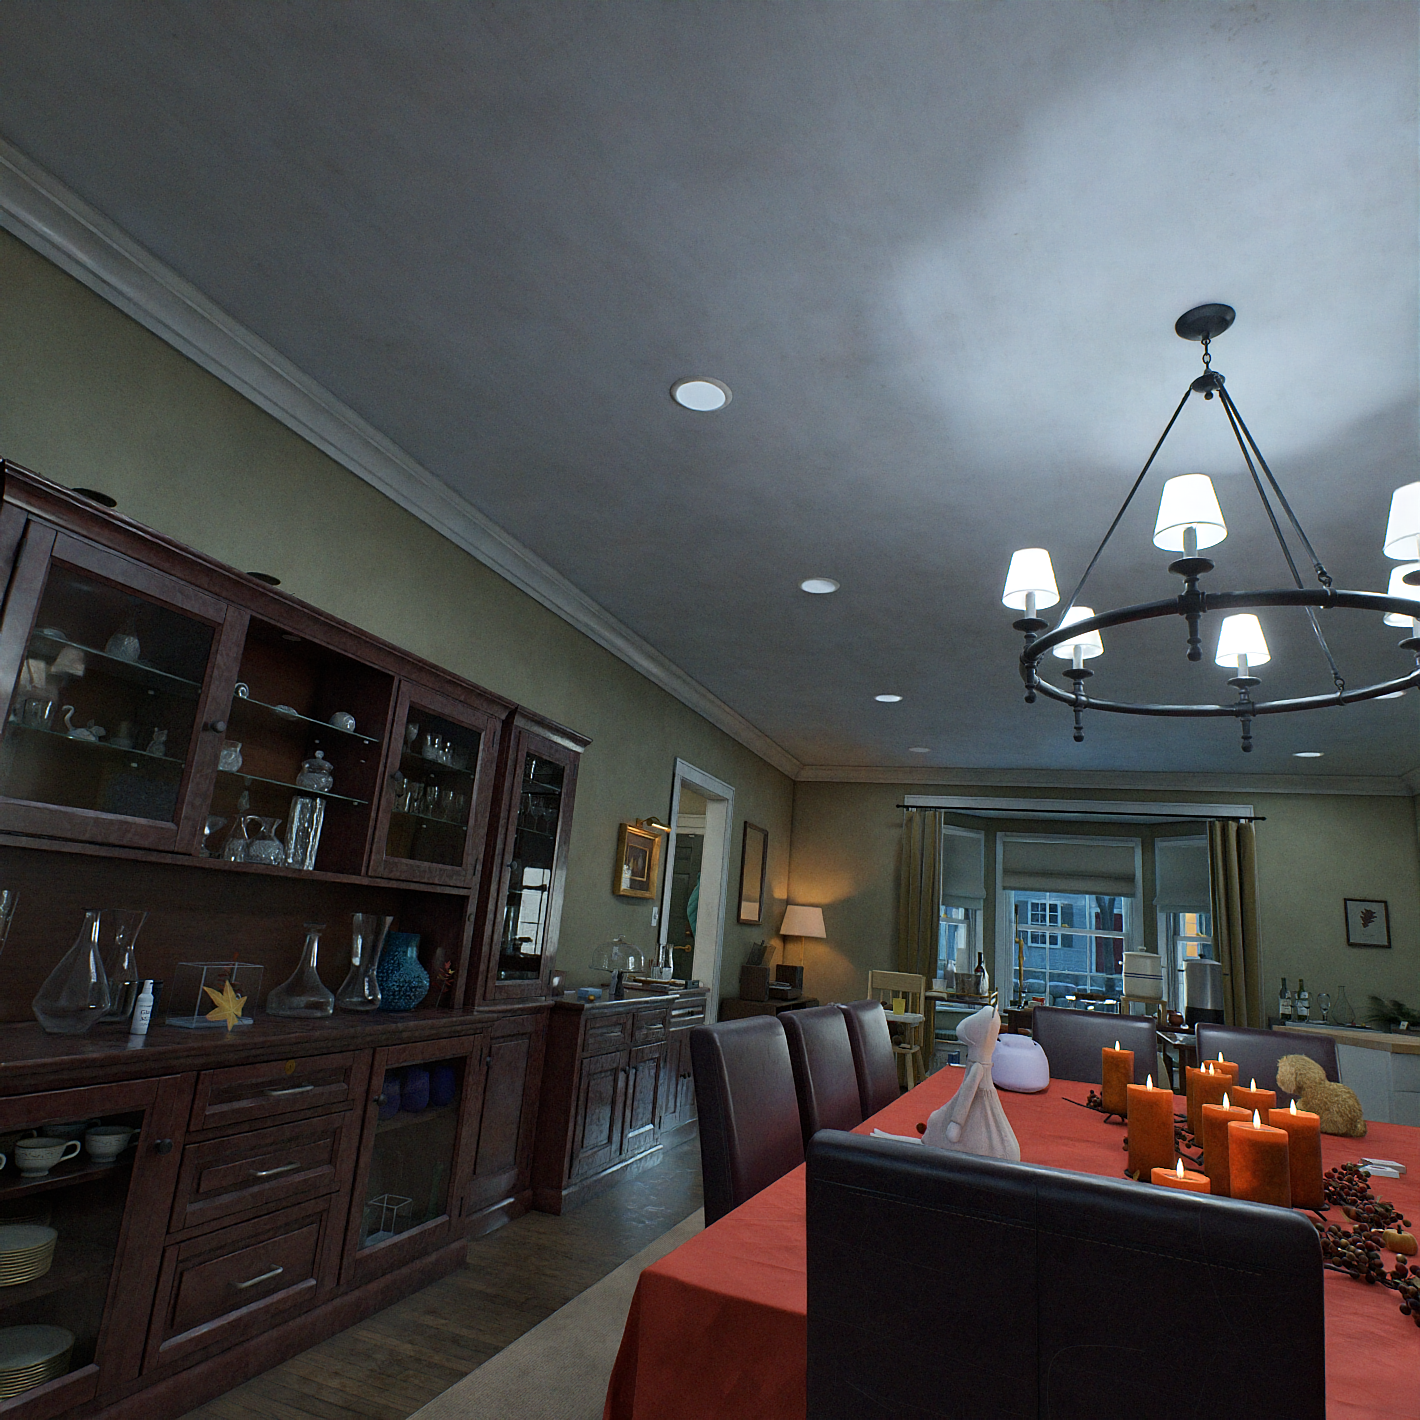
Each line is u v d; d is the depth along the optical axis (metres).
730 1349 0.999
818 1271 0.830
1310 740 6.131
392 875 2.851
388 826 2.834
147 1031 2.132
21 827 1.814
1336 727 5.761
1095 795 7.762
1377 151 1.748
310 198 2.114
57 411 2.226
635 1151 4.264
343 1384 2.196
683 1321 1.024
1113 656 4.798
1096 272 2.128
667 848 5.788
